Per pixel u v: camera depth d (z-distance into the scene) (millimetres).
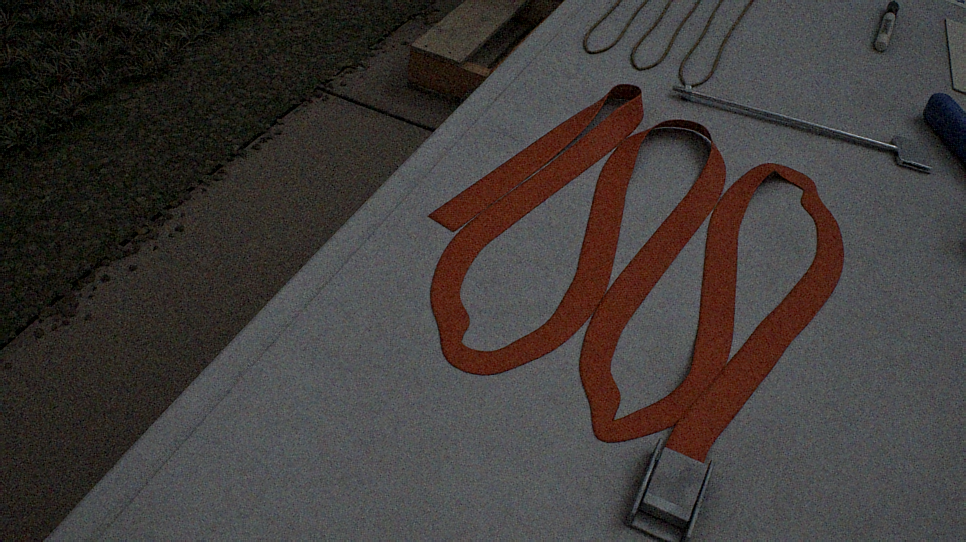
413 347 520
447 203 627
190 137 1841
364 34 2280
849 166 741
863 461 495
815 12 991
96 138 1801
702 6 954
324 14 2339
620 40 861
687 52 861
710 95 780
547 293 571
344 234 589
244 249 1610
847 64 896
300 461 449
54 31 2115
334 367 500
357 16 2348
